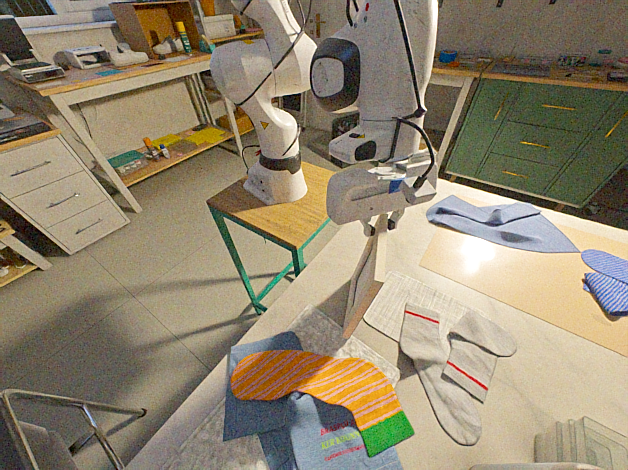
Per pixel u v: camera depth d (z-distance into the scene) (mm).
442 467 362
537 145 1554
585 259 613
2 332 1339
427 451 374
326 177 855
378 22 267
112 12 1824
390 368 451
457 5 1760
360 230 713
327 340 490
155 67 1703
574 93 1360
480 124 1684
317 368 447
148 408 1072
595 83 1293
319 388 408
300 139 2916
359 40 294
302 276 606
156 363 1200
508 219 711
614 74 1315
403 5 252
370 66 292
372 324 513
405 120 290
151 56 1876
